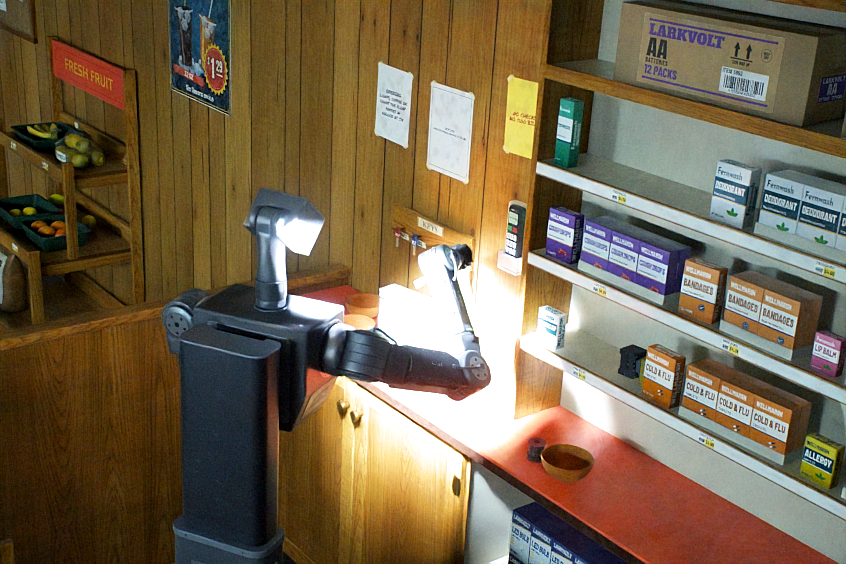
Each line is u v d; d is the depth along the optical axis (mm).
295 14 3737
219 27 4134
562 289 2920
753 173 2286
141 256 4993
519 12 2928
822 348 2233
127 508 3551
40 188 5849
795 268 2413
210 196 4432
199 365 2343
